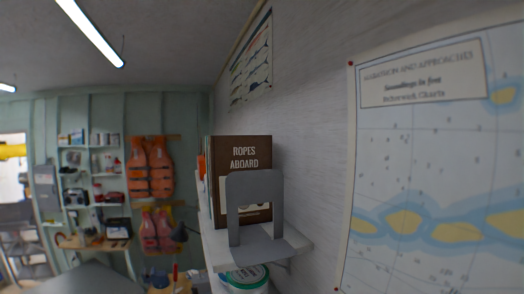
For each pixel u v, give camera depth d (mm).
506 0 80
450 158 162
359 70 278
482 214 126
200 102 2083
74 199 1458
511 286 80
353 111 298
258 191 400
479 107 130
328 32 339
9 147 1826
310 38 395
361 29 265
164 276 1090
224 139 462
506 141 107
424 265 178
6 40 403
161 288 1052
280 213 423
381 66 240
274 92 582
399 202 222
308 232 428
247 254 360
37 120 1318
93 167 1583
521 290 69
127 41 866
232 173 377
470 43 127
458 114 152
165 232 1660
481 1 104
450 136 162
